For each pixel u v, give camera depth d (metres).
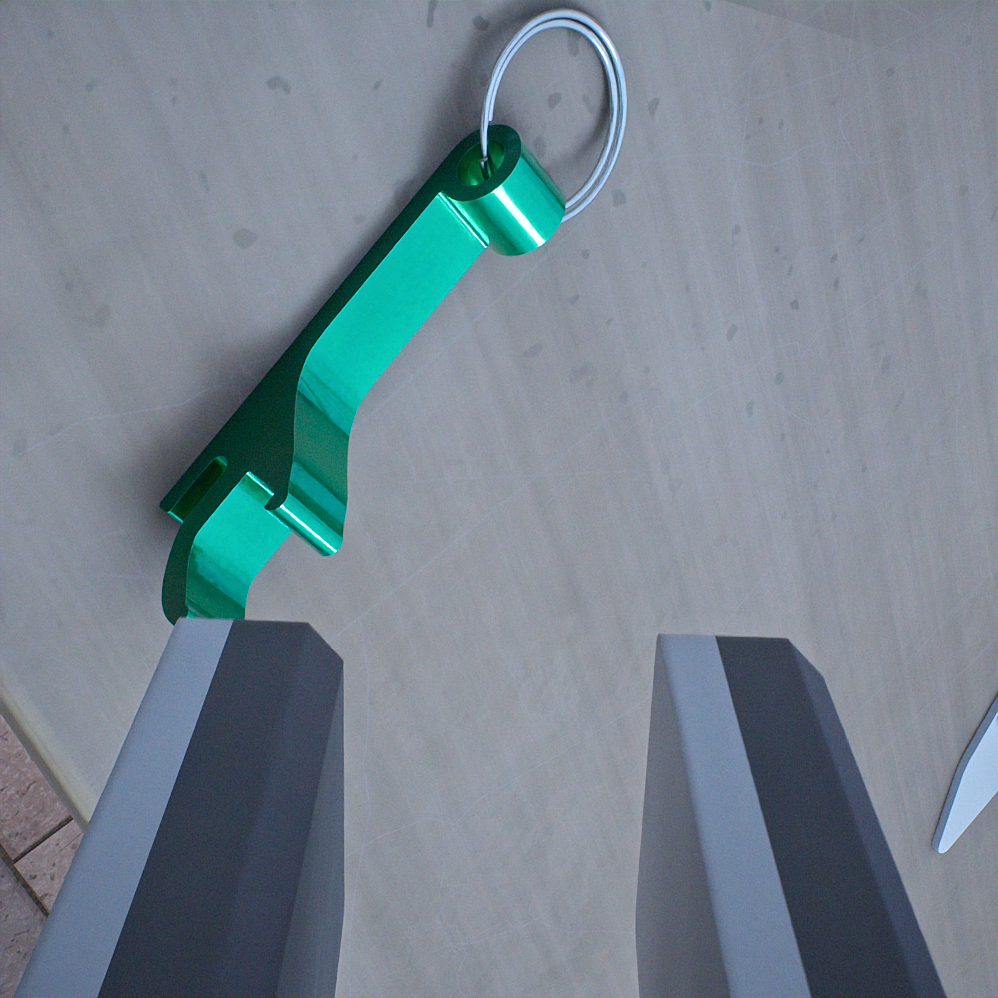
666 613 0.273
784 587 0.288
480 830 0.269
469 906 0.275
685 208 0.241
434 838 0.263
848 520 0.291
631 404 0.250
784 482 0.277
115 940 0.072
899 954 0.073
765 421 0.268
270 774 0.086
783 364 0.266
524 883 0.280
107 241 0.192
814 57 0.243
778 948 0.073
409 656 0.245
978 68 0.264
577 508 0.252
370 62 0.202
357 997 0.268
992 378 0.298
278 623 0.102
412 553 0.237
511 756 0.266
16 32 0.177
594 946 0.298
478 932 0.278
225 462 0.210
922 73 0.257
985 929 0.378
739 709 0.094
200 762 0.086
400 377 0.224
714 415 0.261
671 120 0.233
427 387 0.227
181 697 0.093
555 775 0.274
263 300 0.207
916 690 0.324
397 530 0.234
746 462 0.270
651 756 0.105
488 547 0.245
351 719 0.243
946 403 0.293
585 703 0.271
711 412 0.261
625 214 0.235
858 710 0.315
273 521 0.211
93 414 0.200
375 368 0.217
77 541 0.206
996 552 0.321
